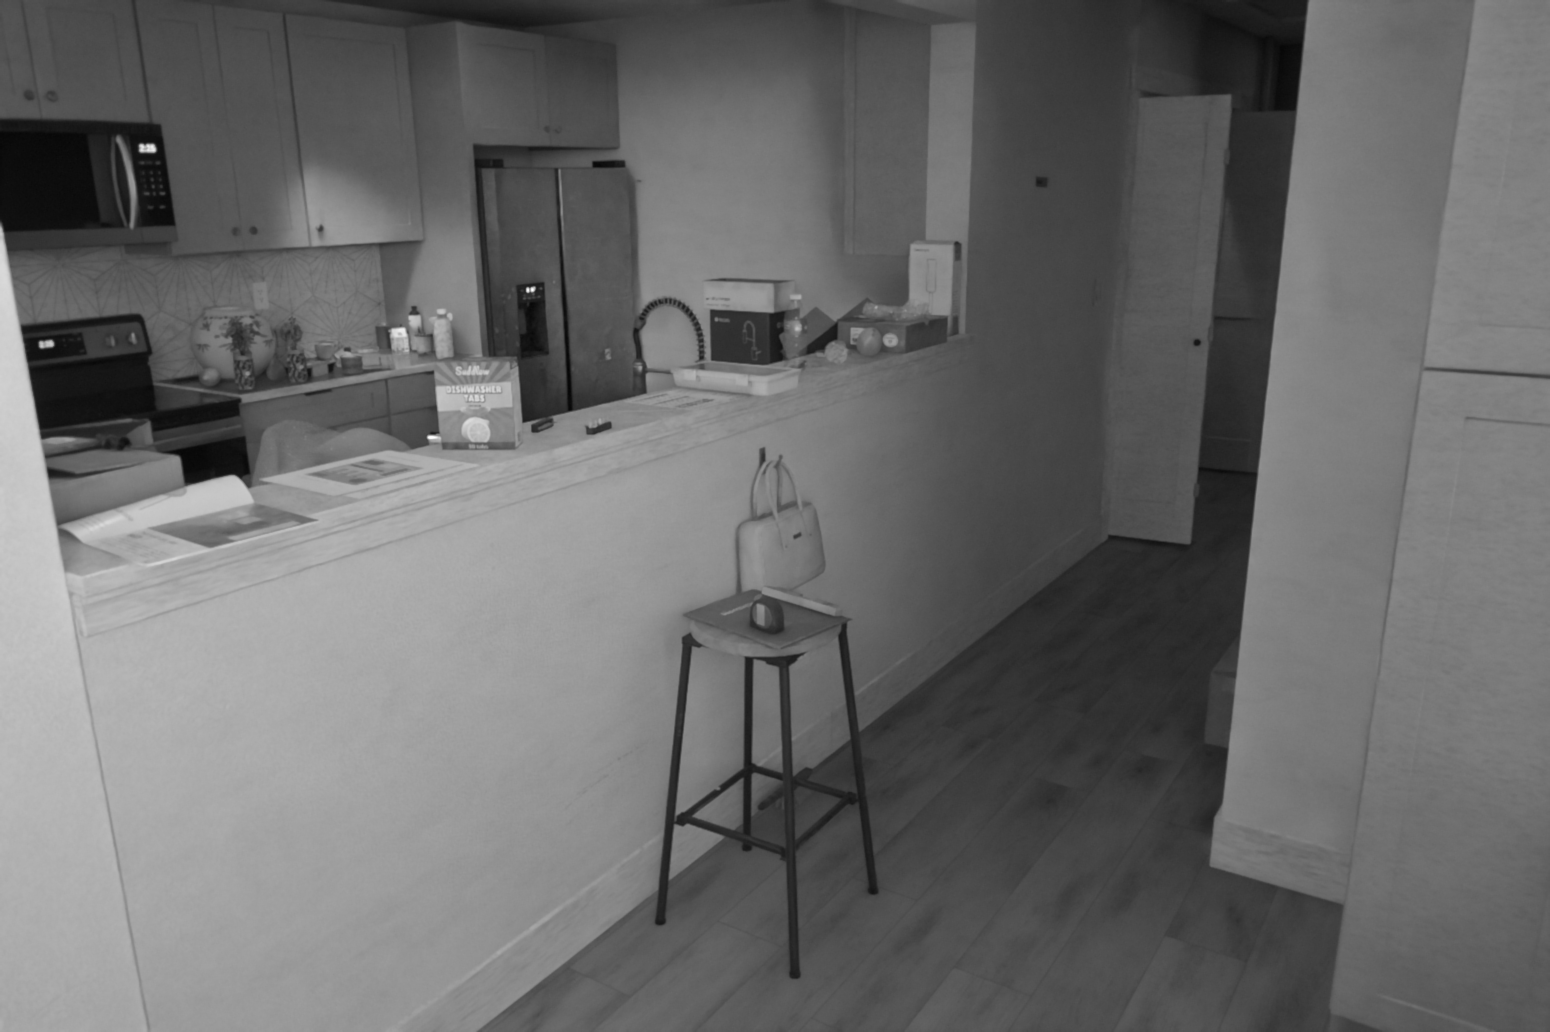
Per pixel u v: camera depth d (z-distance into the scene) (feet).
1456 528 6.477
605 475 8.307
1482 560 6.444
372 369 16.314
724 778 10.204
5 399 4.983
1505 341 6.129
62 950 5.528
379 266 18.473
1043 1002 8.187
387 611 6.854
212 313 15.395
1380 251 8.081
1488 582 6.453
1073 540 17.215
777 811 10.691
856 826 10.432
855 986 8.367
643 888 9.340
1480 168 6.012
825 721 11.523
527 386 18.121
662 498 8.897
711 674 9.801
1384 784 6.984
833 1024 7.993
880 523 12.010
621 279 19.587
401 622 6.953
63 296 14.622
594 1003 8.219
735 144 18.504
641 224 19.877
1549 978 6.738
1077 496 17.225
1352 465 8.496
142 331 15.187
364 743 6.851
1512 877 6.739
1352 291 8.232
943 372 12.757
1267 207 21.273
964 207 12.734
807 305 18.477
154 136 13.988
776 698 10.755
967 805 10.763
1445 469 6.419
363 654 6.753
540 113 18.100
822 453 10.819
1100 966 8.555
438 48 16.755
